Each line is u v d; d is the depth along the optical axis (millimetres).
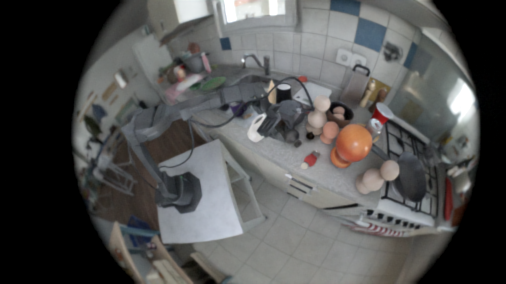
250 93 293
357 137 256
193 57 827
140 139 143
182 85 814
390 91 447
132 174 1115
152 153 1424
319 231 855
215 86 733
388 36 264
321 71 641
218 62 1045
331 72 609
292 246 786
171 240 256
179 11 349
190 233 301
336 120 446
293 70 742
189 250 660
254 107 328
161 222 297
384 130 497
